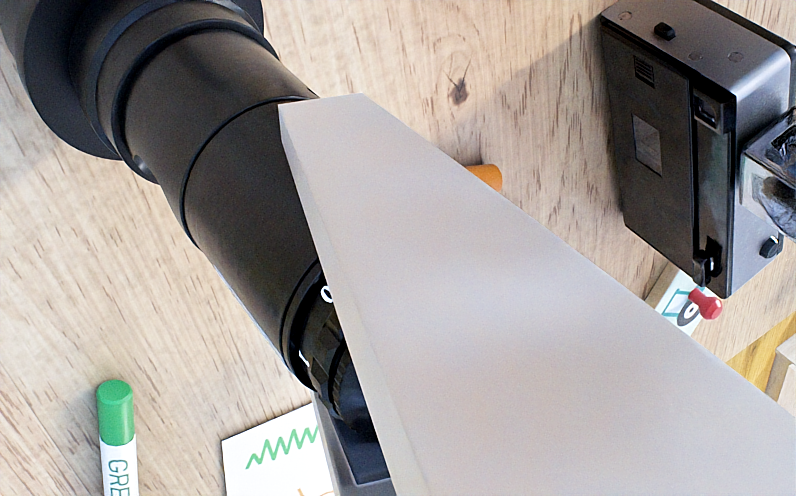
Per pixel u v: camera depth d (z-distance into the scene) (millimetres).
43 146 224
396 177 103
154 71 158
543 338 70
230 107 144
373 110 126
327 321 118
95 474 299
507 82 304
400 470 65
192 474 328
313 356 122
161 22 163
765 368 2786
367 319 74
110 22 167
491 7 281
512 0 285
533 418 61
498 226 89
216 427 320
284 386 328
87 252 249
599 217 380
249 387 318
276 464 350
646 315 72
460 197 96
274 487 358
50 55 180
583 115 337
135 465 295
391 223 91
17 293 243
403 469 64
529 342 70
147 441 305
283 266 124
